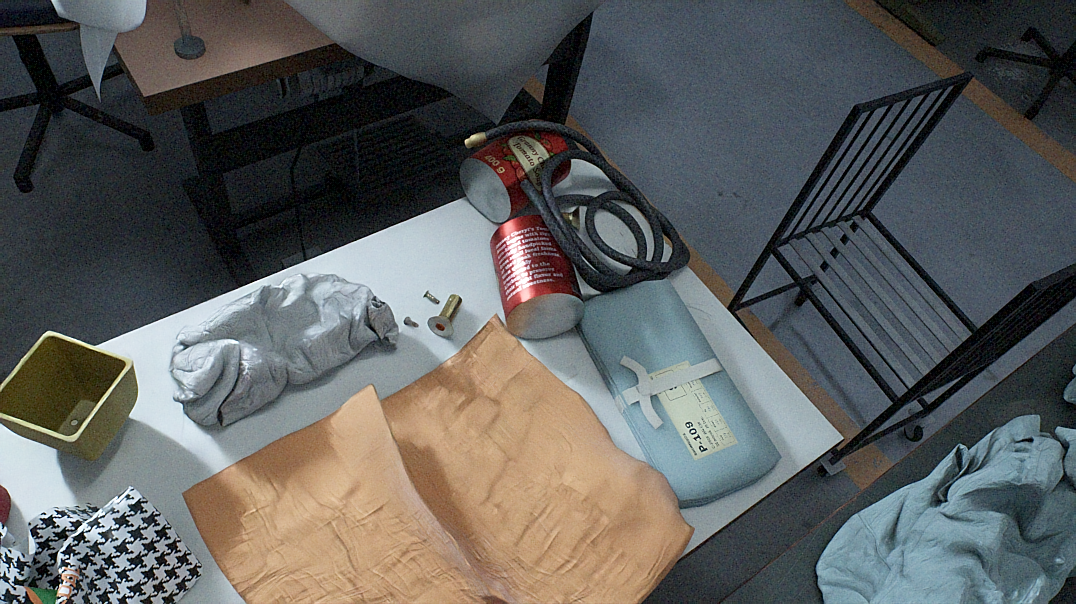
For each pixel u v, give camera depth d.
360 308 0.807
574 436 0.806
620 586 0.733
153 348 0.814
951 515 0.713
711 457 0.806
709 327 0.931
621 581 0.736
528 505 0.764
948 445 0.859
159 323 0.832
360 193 1.989
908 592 0.689
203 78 1.247
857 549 0.774
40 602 0.613
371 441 0.754
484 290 0.916
